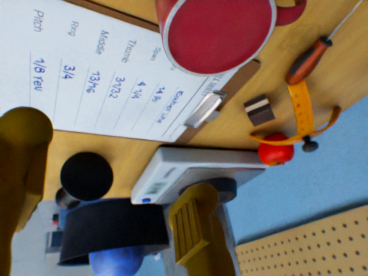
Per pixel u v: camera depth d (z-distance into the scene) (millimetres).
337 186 520
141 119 403
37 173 84
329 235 511
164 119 414
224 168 537
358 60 370
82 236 838
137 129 426
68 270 2013
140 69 309
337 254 493
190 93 366
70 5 228
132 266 915
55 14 233
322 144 557
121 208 887
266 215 700
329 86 416
